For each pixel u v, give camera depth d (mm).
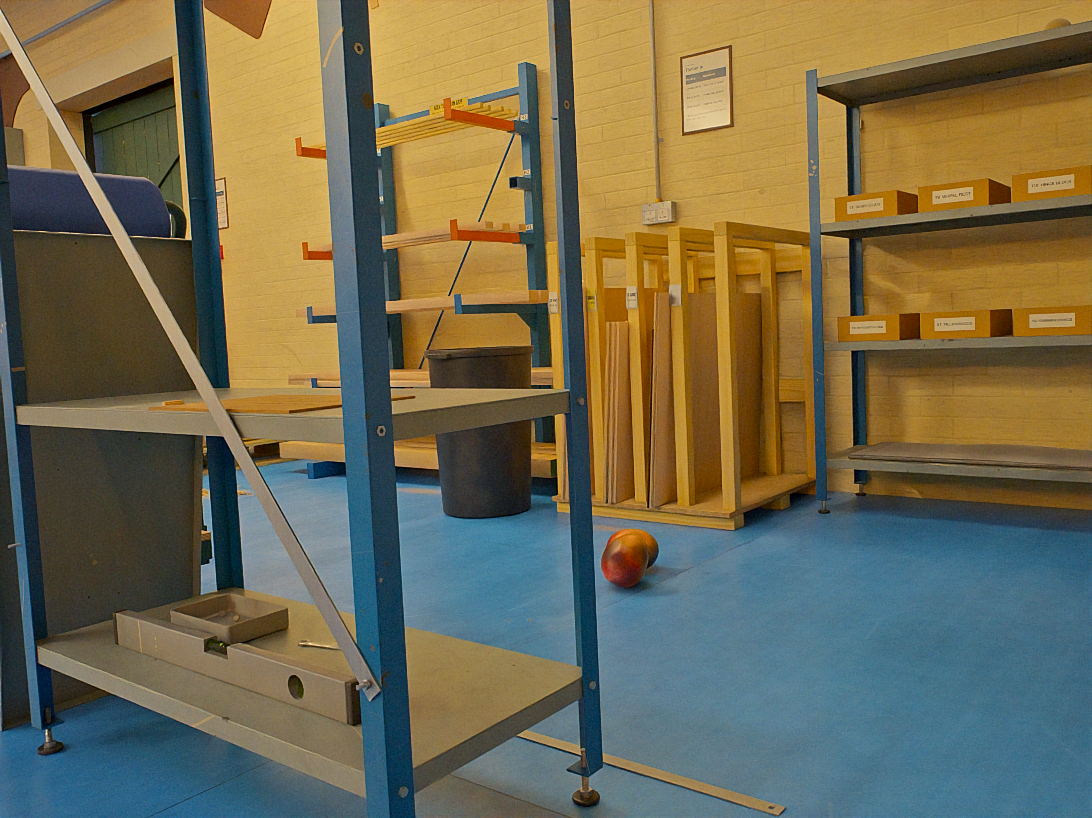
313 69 5301
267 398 1343
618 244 3384
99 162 7622
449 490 3435
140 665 1426
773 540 2853
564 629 2097
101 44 6713
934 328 2969
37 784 1460
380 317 995
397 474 4591
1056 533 2778
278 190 5593
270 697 1270
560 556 2775
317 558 2892
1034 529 2841
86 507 1752
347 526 3367
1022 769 1364
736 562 2612
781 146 3629
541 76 4314
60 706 1764
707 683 1744
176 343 1188
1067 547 2610
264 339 5807
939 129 3267
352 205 964
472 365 3324
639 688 1735
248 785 1424
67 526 1729
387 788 1009
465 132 4632
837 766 1398
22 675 1709
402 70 4866
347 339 987
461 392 1337
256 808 1352
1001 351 3205
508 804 1331
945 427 3340
